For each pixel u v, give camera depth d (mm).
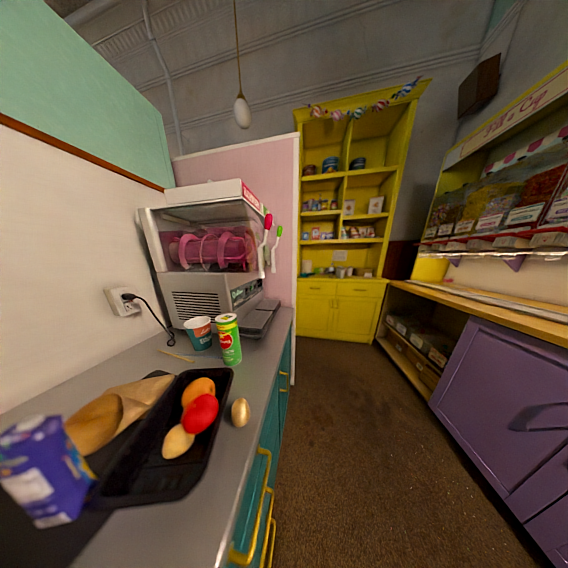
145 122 684
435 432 865
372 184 1578
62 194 397
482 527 553
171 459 239
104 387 378
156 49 1458
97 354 484
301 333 1943
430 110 1354
